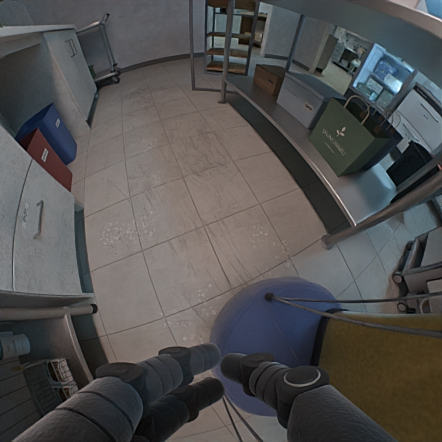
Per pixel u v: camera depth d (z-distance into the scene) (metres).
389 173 0.863
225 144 0.923
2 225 0.187
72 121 0.802
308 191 0.831
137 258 0.631
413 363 0.089
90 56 1.052
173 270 0.626
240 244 0.689
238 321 0.415
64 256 0.433
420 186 0.237
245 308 0.436
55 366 0.237
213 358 0.086
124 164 0.825
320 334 0.377
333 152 0.575
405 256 0.712
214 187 0.793
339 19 0.279
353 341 0.255
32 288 0.240
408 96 0.661
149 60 1.548
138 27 1.032
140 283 0.592
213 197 0.770
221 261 0.655
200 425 0.352
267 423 0.360
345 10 0.163
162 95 1.169
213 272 0.635
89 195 0.732
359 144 0.442
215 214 0.736
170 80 1.326
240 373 0.080
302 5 0.296
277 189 0.817
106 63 1.272
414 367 0.083
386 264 0.684
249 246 0.688
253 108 1.133
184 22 1.198
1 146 0.179
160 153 0.867
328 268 0.666
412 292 0.495
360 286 0.632
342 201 0.551
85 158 0.839
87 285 0.557
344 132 0.483
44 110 0.535
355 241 0.731
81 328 0.474
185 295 0.591
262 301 0.439
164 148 0.885
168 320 0.546
